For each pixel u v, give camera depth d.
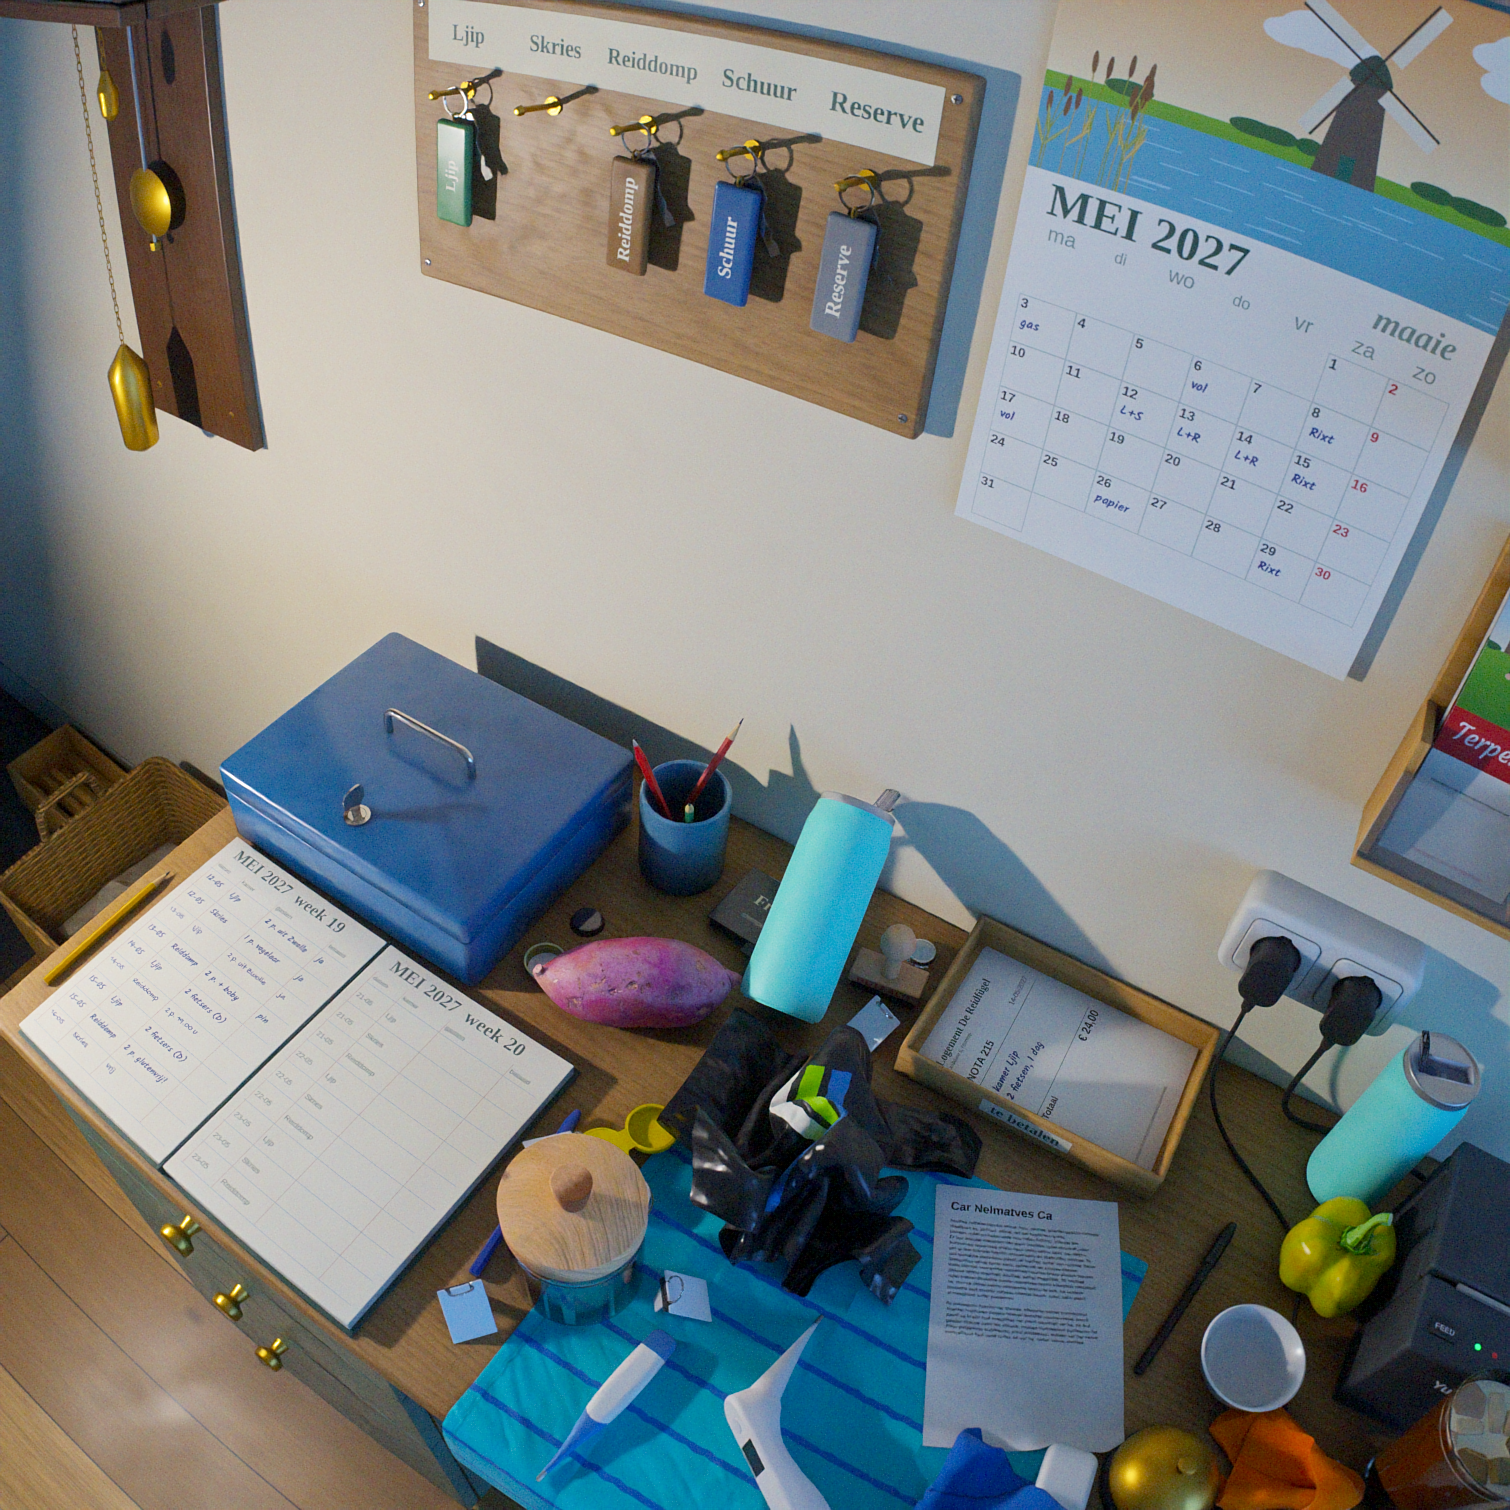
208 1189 0.813
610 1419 0.733
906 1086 0.959
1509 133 0.507
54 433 1.511
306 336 1.105
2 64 1.122
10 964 1.771
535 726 1.096
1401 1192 0.902
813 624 0.975
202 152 1.007
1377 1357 0.727
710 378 0.889
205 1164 0.828
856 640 0.961
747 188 0.740
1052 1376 0.783
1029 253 0.698
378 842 0.979
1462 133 0.521
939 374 0.787
